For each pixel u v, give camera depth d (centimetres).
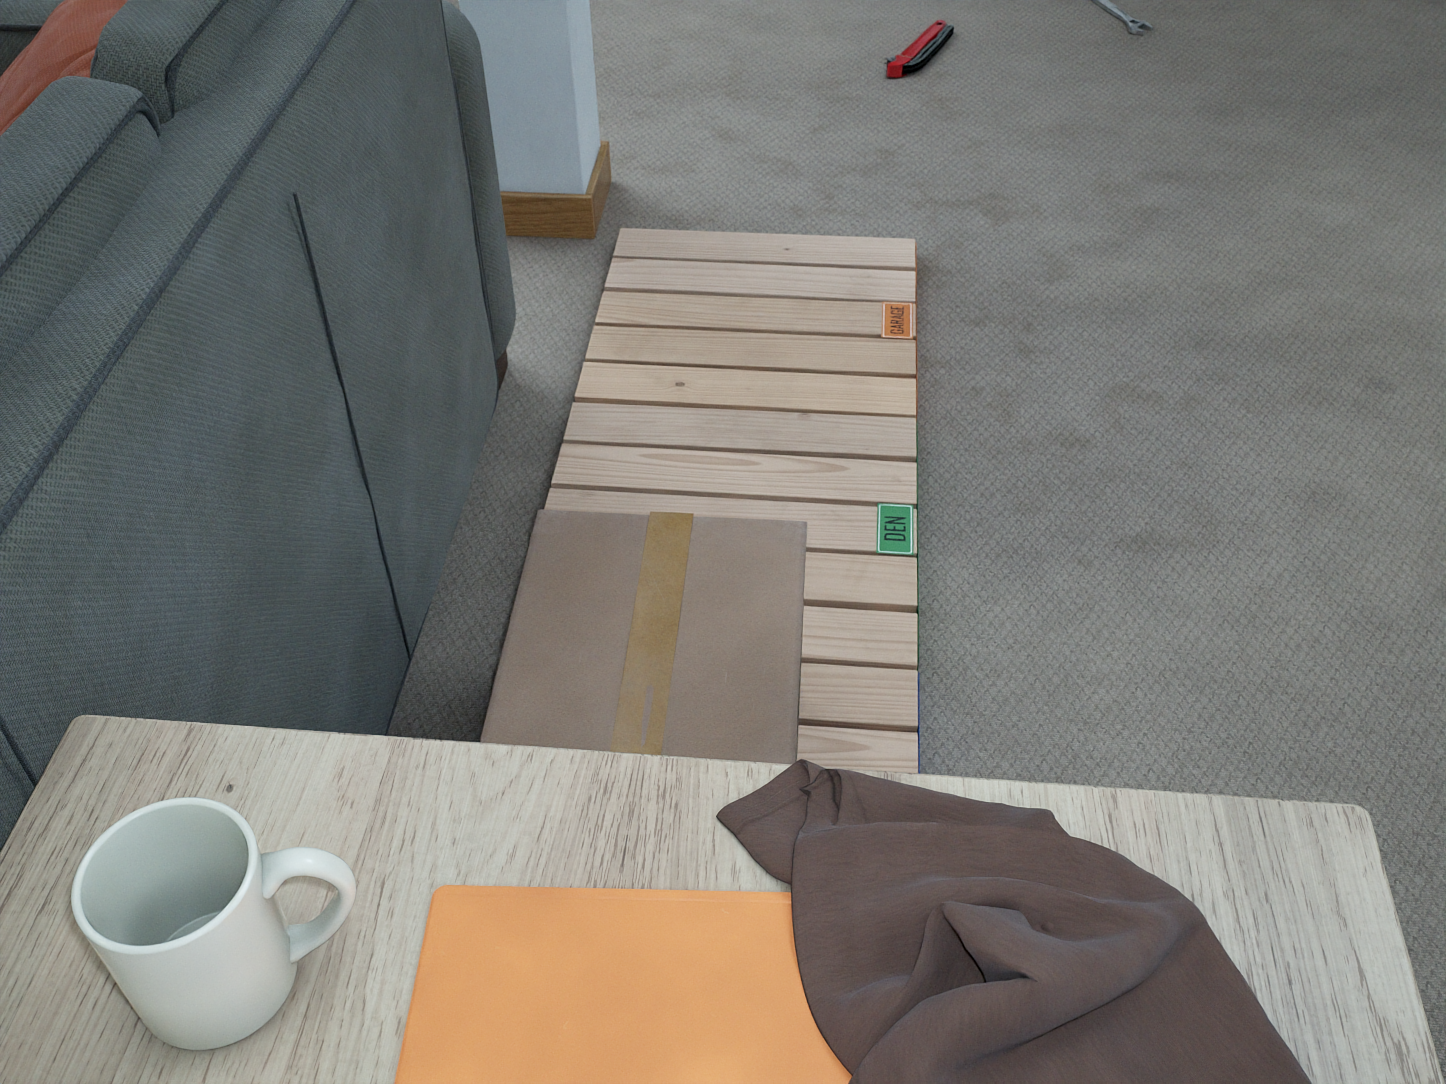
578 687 138.5
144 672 103.3
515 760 78.4
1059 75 298.8
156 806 64.9
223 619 117.1
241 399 118.0
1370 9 319.5
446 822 75.5
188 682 111.4
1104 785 167.8
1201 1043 65.4
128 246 107.7
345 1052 66.3
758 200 264.4
